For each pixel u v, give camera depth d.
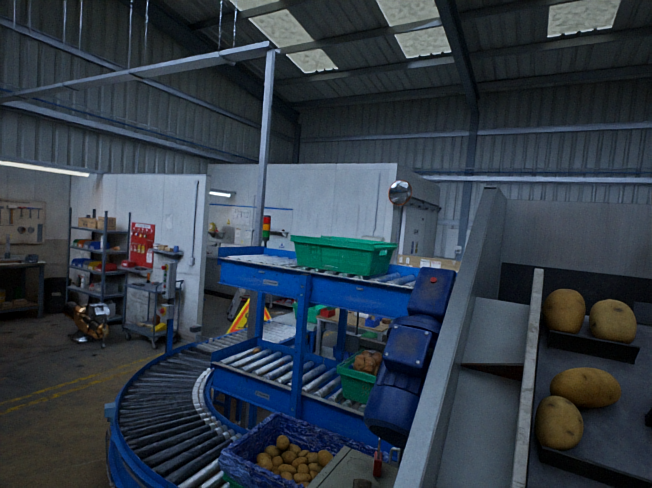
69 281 6.447
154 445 2.043
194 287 5.300
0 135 5.975
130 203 5.990
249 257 2.713
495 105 9.710
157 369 3.047
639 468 0.608
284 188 8.414
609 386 0.647
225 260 2.670
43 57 6.352
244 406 3.336
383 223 7.275
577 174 8.862
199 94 9.196
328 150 12.121
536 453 0.660
